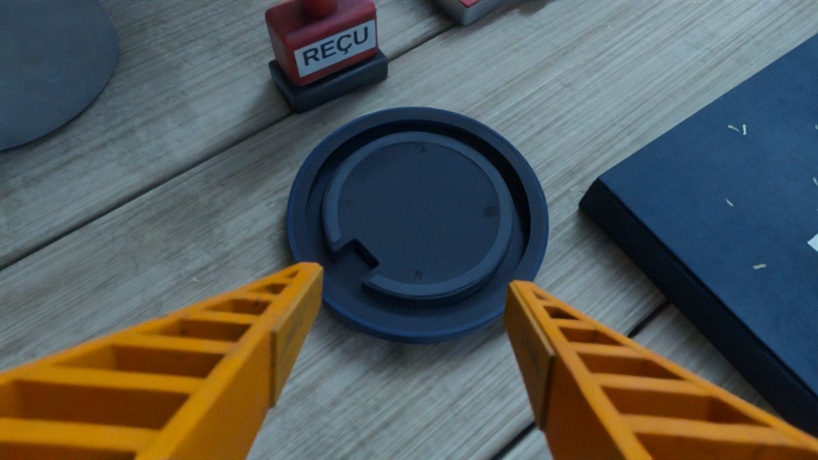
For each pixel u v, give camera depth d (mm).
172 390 59
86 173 210
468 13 251
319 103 228
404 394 176
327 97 228
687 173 198
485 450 169
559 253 203
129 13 252
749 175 198
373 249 188
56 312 183
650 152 201
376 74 234
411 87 238
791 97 218
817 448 58
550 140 228
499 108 235
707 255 182
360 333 184
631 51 255
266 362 78
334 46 209
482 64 247
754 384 180
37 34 189
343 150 218
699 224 187
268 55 244
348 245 191
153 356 70
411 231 192
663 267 188
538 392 84
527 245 201
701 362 186
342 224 192
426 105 234
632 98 241
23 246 195
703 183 196
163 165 213
